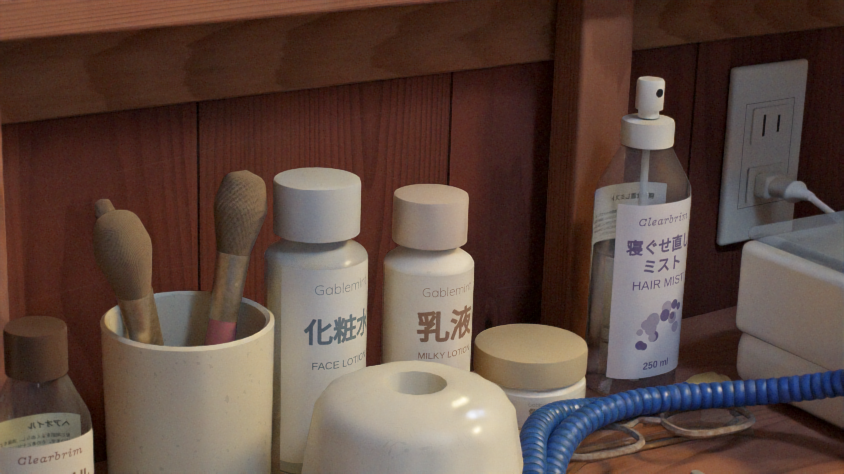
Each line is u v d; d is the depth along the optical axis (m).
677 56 1.070
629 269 0.952
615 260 0.952
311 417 0.825
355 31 0.907
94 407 0.883
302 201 0.799
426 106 0.962
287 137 0.911
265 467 0.800
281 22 0.878
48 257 0.845
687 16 1.051
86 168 0.845
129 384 0.764
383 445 0.725
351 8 0.839
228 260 0.801
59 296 0.854
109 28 0.764
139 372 0.759
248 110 0.893
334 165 0.935
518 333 0.943
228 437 0.772
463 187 0.993
